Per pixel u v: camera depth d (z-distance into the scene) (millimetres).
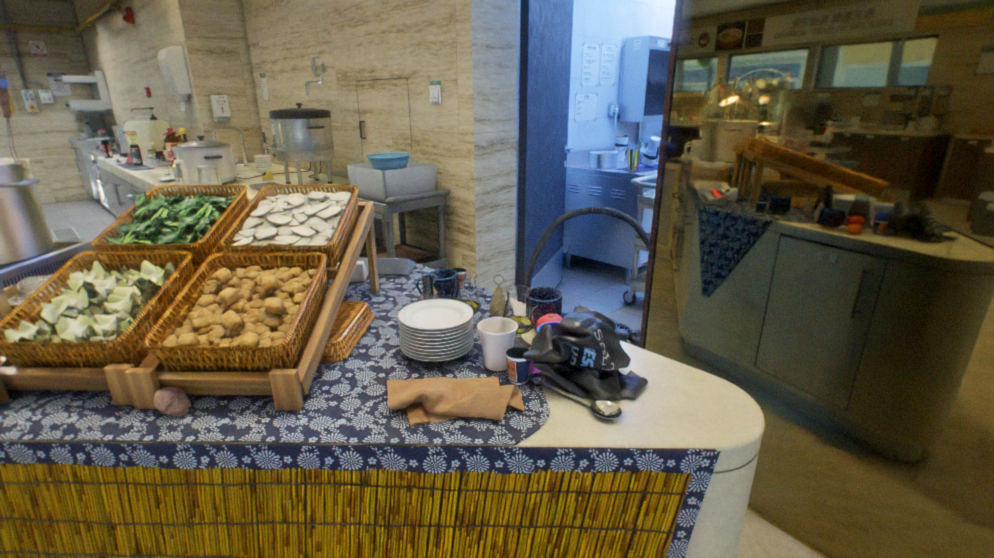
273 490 813
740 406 876
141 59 4899
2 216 1337
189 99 4065
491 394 854
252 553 852
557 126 3241
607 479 788
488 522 826
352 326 1108
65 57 6969
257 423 840
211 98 3953
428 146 2681
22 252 1389
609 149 4310
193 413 868
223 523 834
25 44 6671
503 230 2710
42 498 833
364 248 3184
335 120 3340
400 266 1532
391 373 989
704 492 785
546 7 2723
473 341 1077
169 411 842
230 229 1143
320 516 824
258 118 4268
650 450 766
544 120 2944
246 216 1214
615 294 3664
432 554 850
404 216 2925
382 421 842
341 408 877
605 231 3822
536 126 2808
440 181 2678
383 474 796
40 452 799
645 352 1066
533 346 943
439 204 2593
